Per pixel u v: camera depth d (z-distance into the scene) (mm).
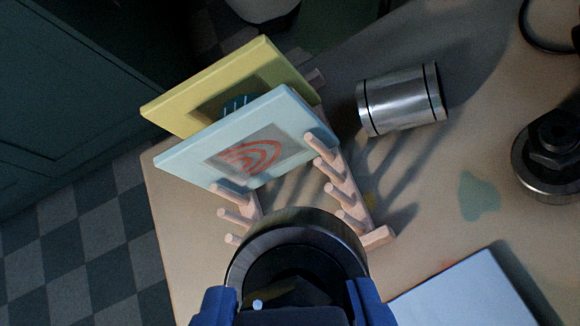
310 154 486
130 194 1741
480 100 464
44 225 1853
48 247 1817
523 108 447
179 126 465
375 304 174
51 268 1785
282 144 452
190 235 545
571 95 435
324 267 219
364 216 461
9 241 1899
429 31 501
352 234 237
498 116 454
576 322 390
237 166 459
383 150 486
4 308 1818
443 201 452
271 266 221
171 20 1760
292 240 218
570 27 451
